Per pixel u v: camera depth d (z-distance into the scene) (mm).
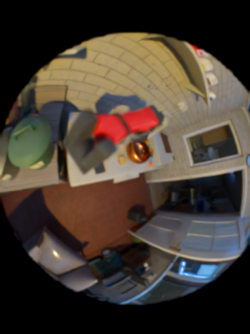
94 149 118
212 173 993
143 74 325
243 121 436
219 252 314
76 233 838
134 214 1369
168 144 1326
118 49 127
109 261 783
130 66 258
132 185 1738
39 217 548
